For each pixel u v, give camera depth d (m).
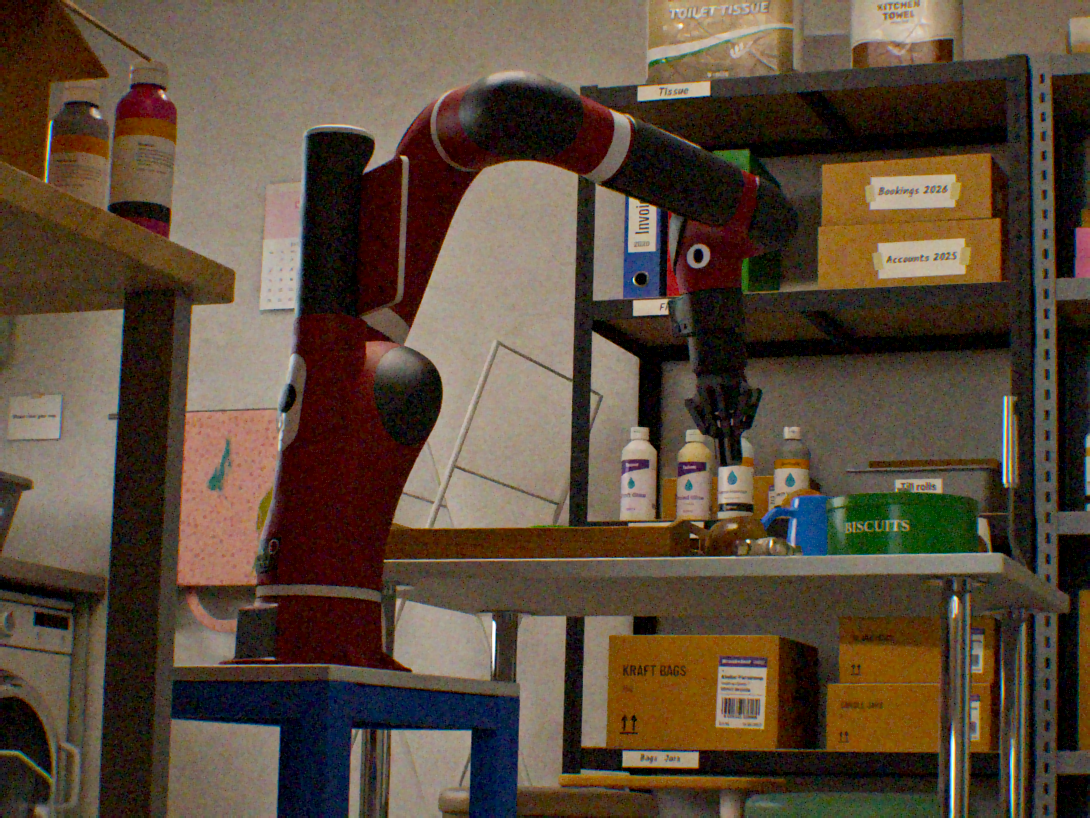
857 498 3.013
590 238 4.715
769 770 4.407
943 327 4.811
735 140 5.088
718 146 5.132
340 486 2.548
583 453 4.643
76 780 5.284
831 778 4.816
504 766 2.577
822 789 4.819
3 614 5.162
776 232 3.026
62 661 5.417
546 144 2.815
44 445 5.611
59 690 5.399
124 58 5.721
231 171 5.558
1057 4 4.926
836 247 4.609
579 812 3.182
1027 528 4.312
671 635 4.596
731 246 3.072
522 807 3.182
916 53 4.674
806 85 4.613
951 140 4.950
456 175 2.937
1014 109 4.455
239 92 5.588
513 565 3.078
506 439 5.197
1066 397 4.781
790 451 4.643
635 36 5.254
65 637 5.419
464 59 5.393
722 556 3.105
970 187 4.543
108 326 5.604
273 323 5.449
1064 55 4.440
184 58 5.659
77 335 5.631
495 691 2.575
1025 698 3.330
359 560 2.548
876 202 4.611
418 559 3.154
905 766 4.318
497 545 3.122
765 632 4.919
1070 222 4.833
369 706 2.406
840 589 3.112
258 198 5.520
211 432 5.350
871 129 4.968
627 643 4.621
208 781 5.309
